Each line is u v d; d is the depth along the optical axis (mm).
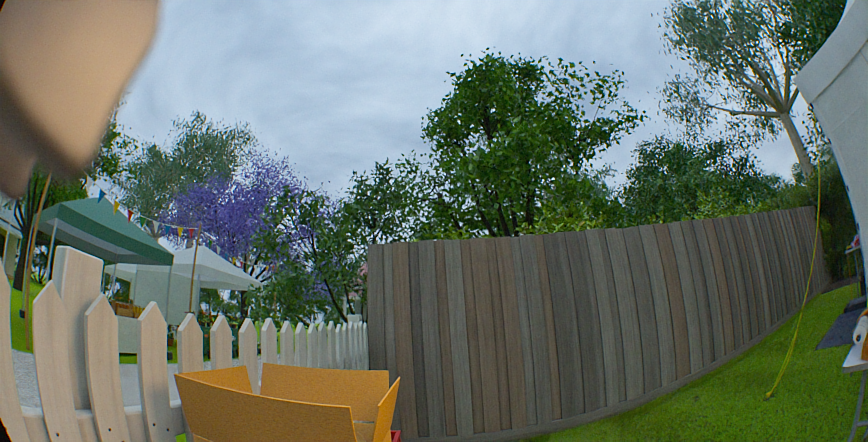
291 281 3887
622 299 2189
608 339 2069
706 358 1945
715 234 2437
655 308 2153
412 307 2167
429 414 1861
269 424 270
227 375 417
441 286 2232
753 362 1580
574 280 2250
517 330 2105
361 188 4770
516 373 1984
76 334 170
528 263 2297
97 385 163
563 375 1972
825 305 1525
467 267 2290
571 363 2006
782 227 2488
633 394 1882
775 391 916
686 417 1353
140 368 276
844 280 1648
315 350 1086
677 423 1330
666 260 2315
